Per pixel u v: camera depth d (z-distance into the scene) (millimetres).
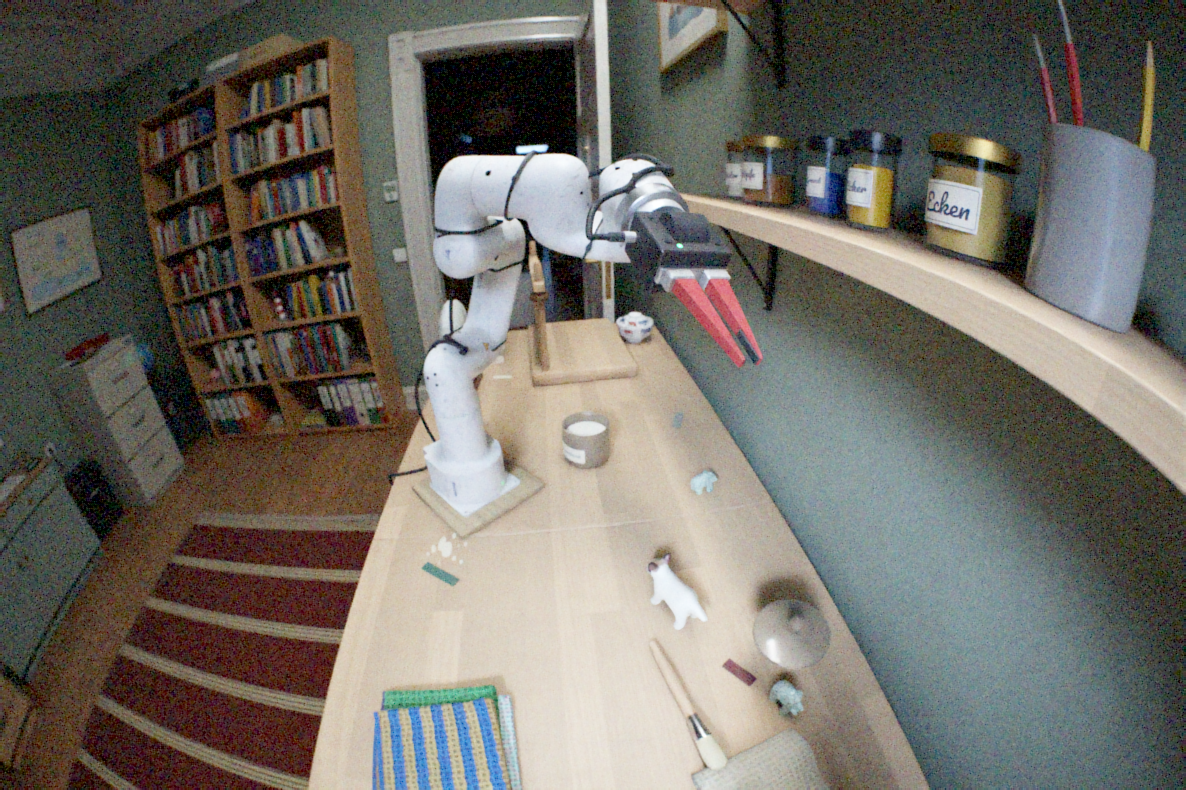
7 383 851
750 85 646
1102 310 111
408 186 2129
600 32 1150
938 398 368
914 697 350
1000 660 241
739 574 594
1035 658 199
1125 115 89
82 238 1408
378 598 558
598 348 1262
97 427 1434
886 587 444
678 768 350
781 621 426
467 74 5565
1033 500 240
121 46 1042
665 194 395
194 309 1970
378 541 662
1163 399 56
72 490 1223
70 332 1411
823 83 450
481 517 705
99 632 914
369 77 1785
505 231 577
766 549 632
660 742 381
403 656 476
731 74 704
